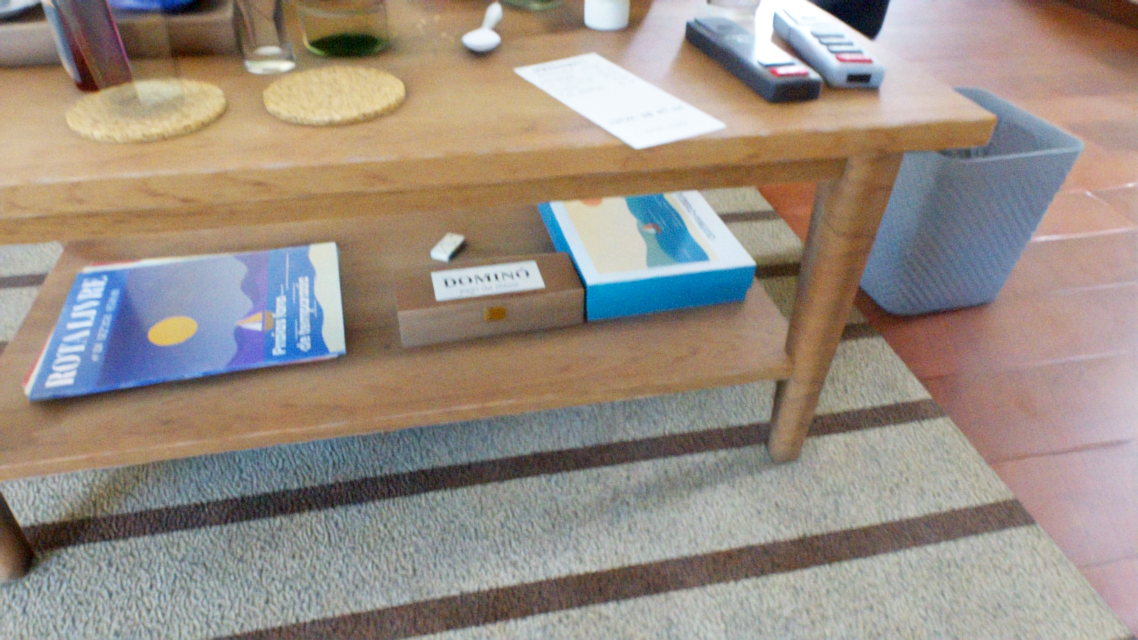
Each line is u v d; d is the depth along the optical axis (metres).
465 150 0.494
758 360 0.767
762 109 0.565
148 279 0.822
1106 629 0.694
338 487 0.798
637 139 0.513
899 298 1.061
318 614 0.683
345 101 0.538
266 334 0.754
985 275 1.063
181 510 0.769
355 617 0.682
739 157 0.540
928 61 1.972
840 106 0.574
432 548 0.742
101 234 0.523
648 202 0.921
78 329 0.751
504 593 0.705
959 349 1.022
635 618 0.689
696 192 0.945
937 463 0.850
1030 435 0.897
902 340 1.034
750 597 0.709
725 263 0.817
